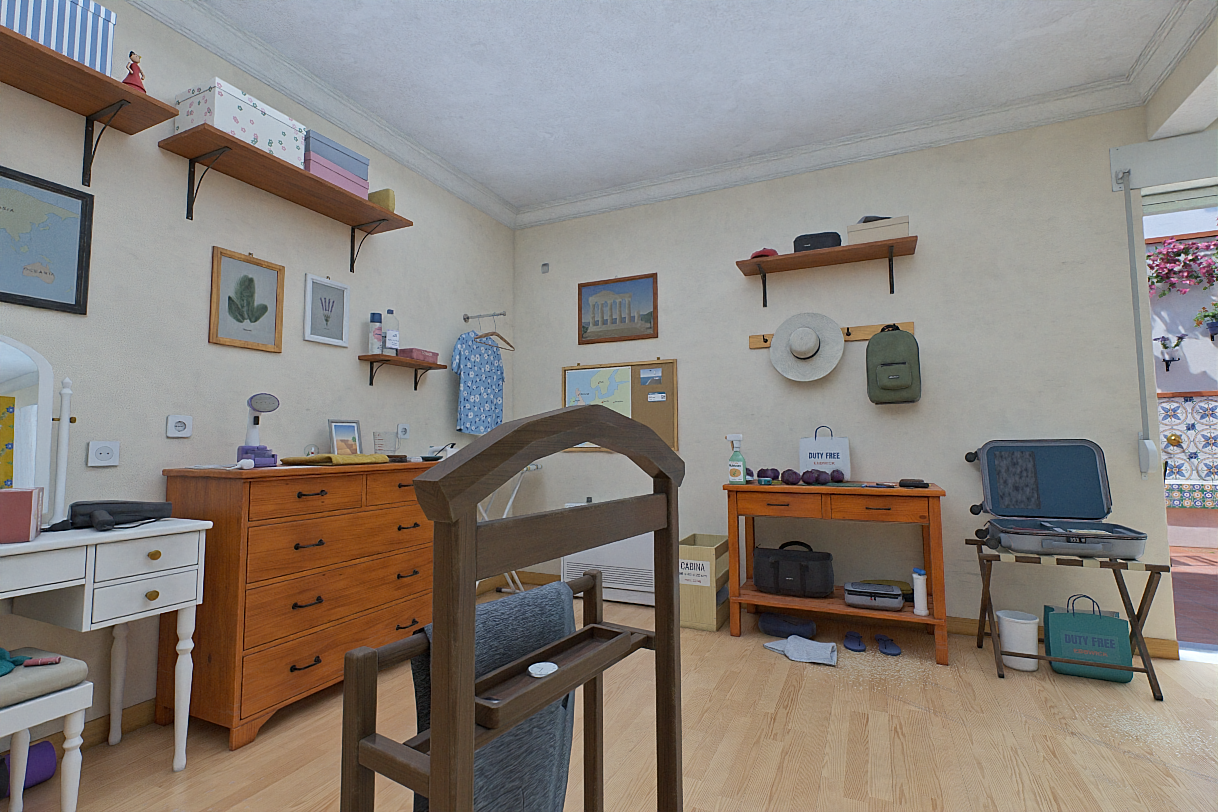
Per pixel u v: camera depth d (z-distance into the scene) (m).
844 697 2.186
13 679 1.333
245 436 2.370
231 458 2.315
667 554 0.804
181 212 2.179
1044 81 2.717
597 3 2.215
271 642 1.963
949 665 2.490
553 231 4.101
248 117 2.155
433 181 3.458
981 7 2.250
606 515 0.673
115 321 1.975
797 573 2.880
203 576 1.954
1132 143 2.726
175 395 2.137
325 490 2.176
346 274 2.863
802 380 3.202
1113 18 2.314
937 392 3.006
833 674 2.402
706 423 3.528
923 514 2.563
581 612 3.310
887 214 3.166
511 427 0.546
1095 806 1.525
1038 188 2.875
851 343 3.202
